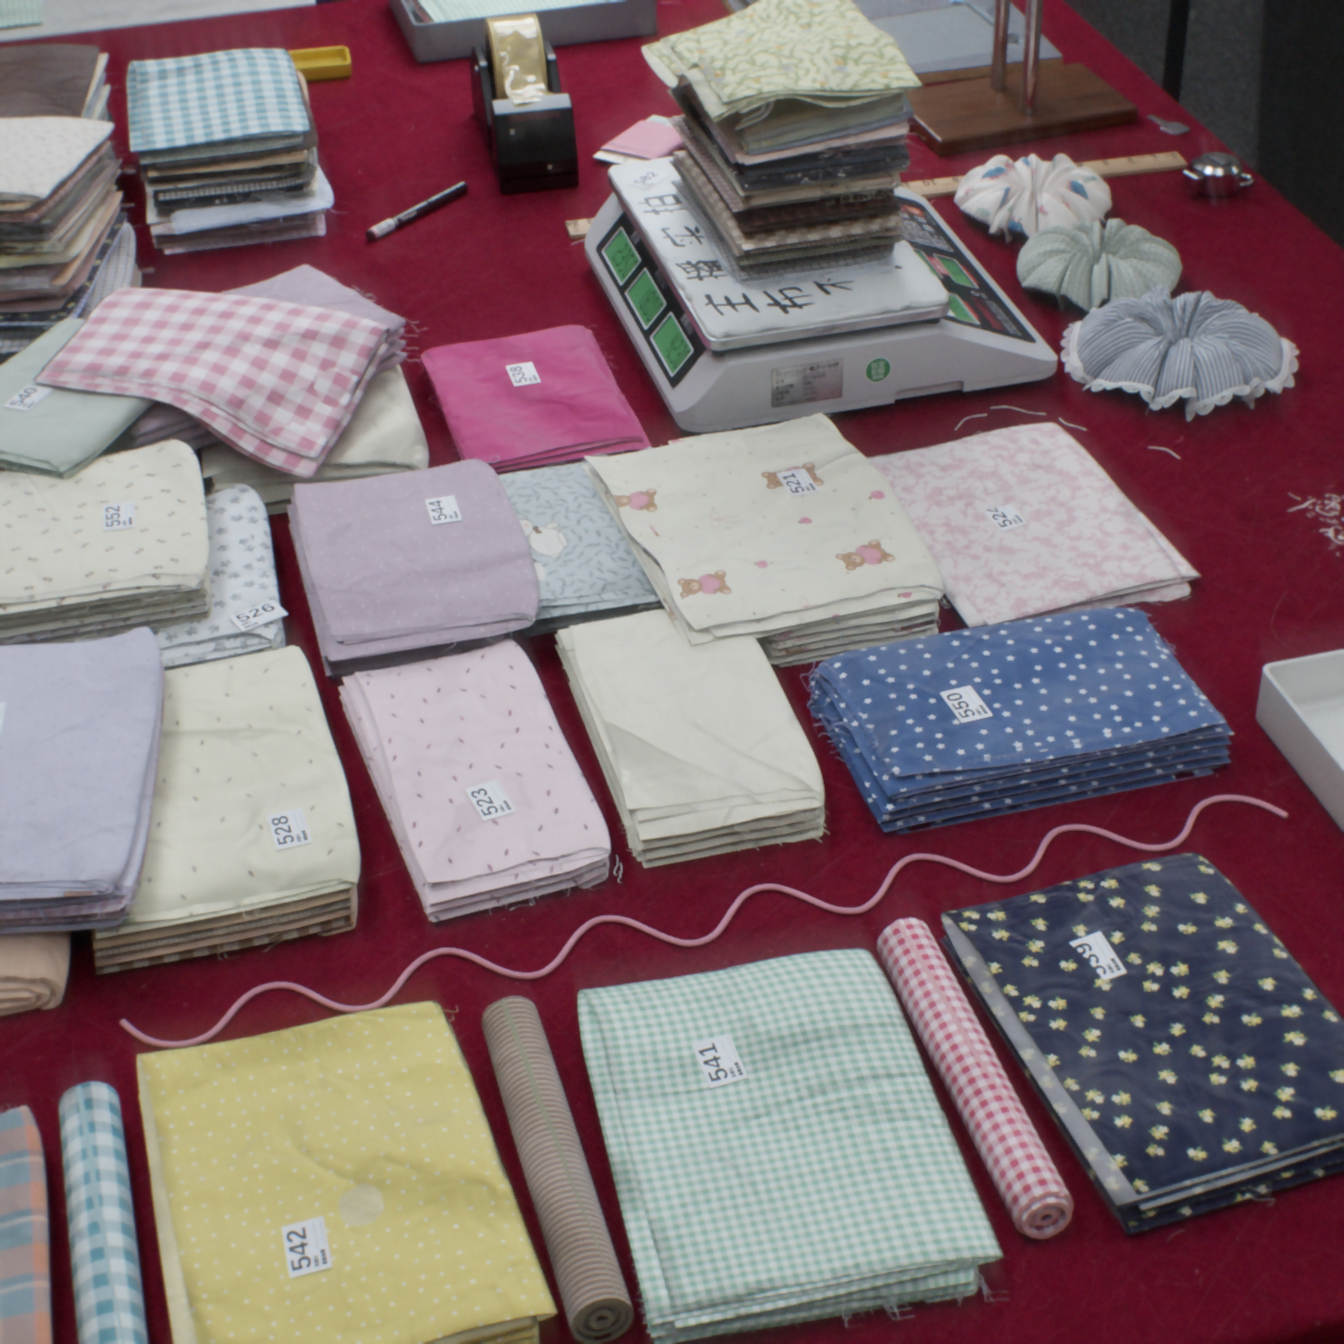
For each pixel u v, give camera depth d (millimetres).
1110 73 2537
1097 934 1418
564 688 1677
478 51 2395
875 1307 1237
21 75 2263
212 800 1521
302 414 1853
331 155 2414
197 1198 1275
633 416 1954
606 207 2179
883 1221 1248
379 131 2459
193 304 1918
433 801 1539
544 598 1706
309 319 1905
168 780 1538
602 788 1587
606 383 1990
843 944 1459
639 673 1632
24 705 1533
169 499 1729
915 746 1552
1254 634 1710
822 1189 1269
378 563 1730
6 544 1684
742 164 1893
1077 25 2648
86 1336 1199
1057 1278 1250
